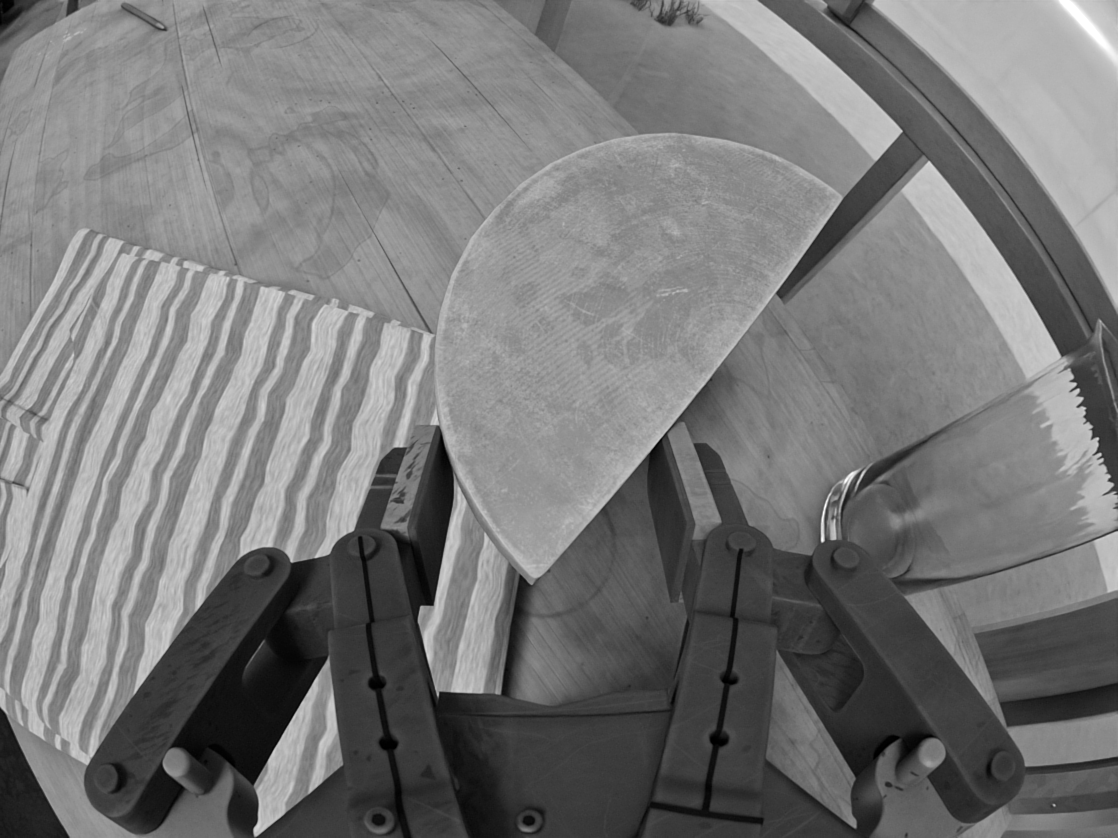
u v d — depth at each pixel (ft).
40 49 0.902
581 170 0.448
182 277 0.723
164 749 0.169
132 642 0.534
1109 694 0.943
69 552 0.548
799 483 0.930
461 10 1.282
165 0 1.088
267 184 0.892
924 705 0.188
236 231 0.839
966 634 0.911
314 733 0.572
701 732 0.182
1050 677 1.268
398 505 0.330
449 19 1.247
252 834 0.182
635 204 0.437
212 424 0.677
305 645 0.287
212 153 0.890
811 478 0.942
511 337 0.404
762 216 0.438
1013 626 1.565
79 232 0.700
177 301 0.715
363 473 0.711
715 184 0.447
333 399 0.741
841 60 1.371
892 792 0.173
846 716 0.241
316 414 0.725
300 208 0.889
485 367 0.398
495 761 0.192
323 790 0.175
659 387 0.394
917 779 0.168
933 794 0.165
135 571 0.571
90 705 0.464
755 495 0.897
